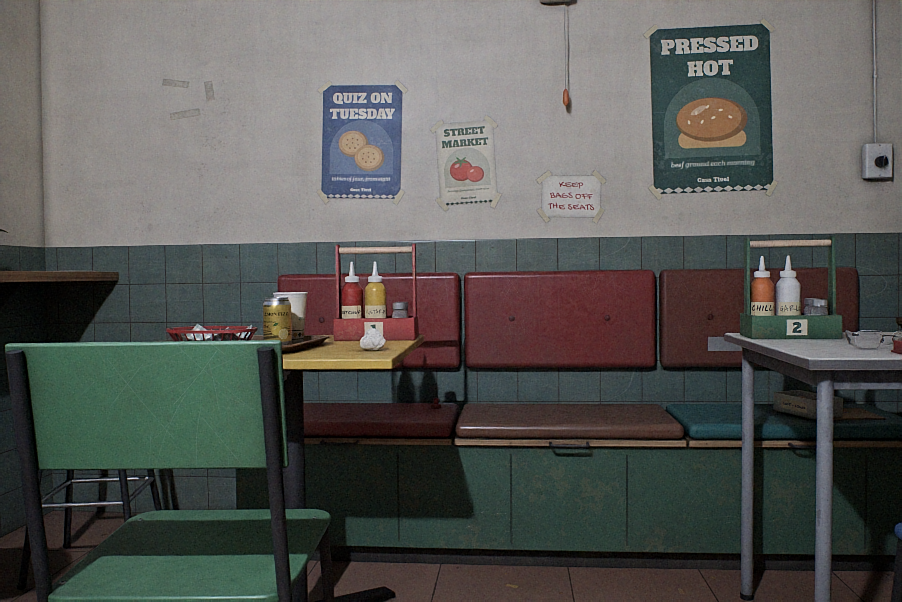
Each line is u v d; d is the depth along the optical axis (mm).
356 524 2238
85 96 2761
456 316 2599
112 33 2743
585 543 2172
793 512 2112
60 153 2777
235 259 2723
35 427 1010
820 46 2501
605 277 2542
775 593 2014
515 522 2191
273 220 2705
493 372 2644
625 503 2158
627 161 2576
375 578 2164
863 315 2515
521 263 2623
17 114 2639
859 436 2070
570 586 2089
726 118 2537
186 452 1019
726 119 2537
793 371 1609
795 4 2505
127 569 1137
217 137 2716
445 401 2664
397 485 2221
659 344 2561
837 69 2498
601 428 2140
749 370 1956
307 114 2680
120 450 1018
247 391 1004
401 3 2635
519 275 2572
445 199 2639
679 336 2524
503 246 2627
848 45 2492
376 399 2688
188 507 2771
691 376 2578
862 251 2509
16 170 2633
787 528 2115
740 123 2533
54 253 2792
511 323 2578
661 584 2091
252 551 1211
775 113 2523
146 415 1008
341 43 2660
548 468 2176
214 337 1688
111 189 2762
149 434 1014
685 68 2545
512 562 2246
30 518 1017
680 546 2146
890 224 2497
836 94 2501
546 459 2176
